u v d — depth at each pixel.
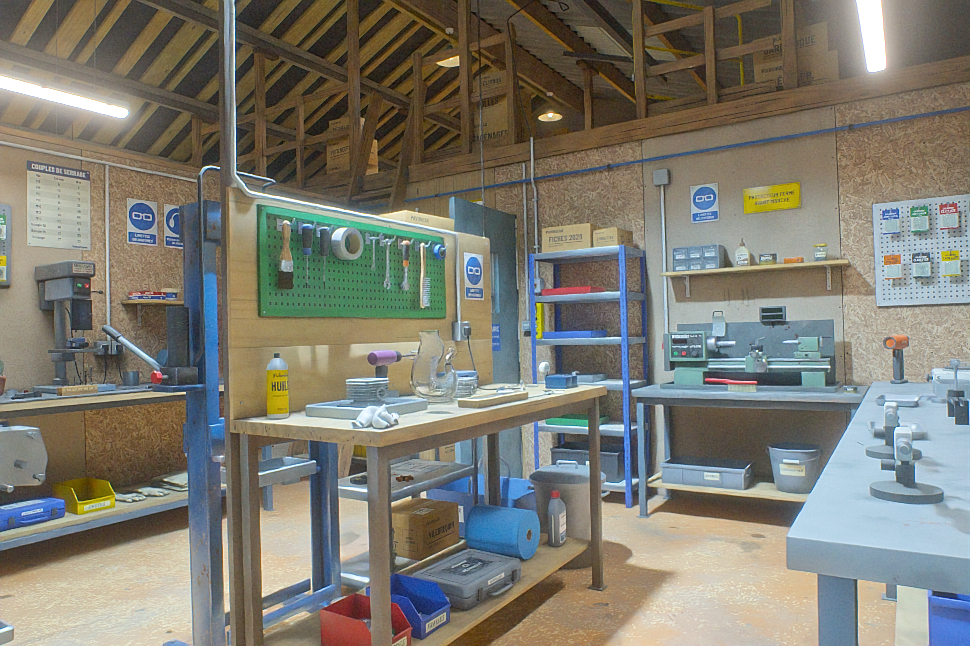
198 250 2.228
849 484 0.988
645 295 4.578
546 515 3.202
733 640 2.382
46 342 3.847
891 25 4.857
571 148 4.875
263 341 2.120
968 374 2.317
